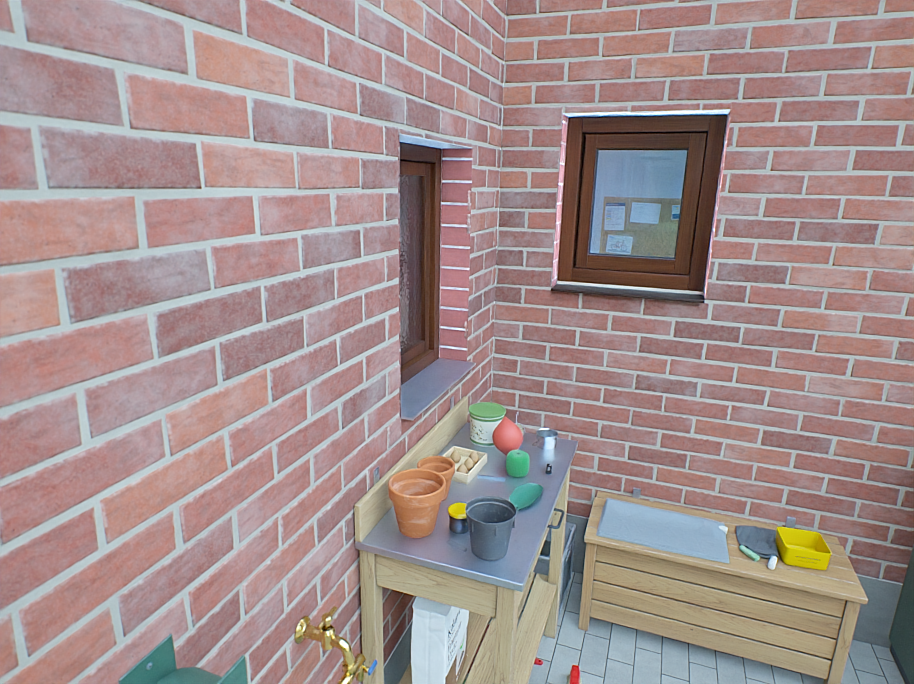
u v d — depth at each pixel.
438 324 2.249
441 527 1.590
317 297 1.231
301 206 1.145
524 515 1.655
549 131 2.290
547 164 2.324
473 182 2.100
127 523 0.837
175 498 0.919
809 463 2.255
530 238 2.423
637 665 2.214
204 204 0.908
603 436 2.523
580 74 2.199
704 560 2.119
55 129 0.678
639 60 2.118
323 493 1.348
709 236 2.272
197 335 0.924
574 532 2.570
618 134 2.310
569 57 2.200
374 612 1.571
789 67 1.965
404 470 1.607
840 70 1.921
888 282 2.017
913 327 2.025
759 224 2.113
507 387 2.628
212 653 1.047
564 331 2.470
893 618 2.286
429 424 1.951
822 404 2.187
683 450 2.415
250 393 1.062
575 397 2.526
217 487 1.006
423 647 1.654
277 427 1.151
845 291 2.072
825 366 2.152
